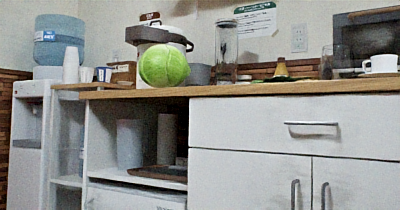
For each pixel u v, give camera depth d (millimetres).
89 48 2175
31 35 1999
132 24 1987
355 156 825
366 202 806
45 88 1689
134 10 1986
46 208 1625
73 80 1667
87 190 1365
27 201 1701
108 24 2095
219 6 1680
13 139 1821
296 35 1458
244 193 972
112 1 2090
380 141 799
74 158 1807
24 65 1961
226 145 1013
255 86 963
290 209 900
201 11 1735
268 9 1539
